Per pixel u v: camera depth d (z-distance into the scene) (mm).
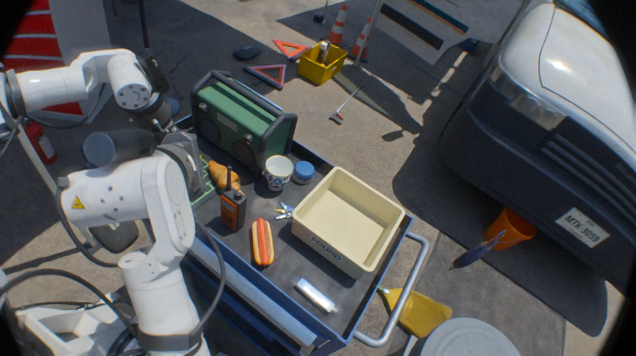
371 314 1516
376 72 3240
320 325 615
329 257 740
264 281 650
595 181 1439
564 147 1457
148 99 544
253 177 872
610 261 1521
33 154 869
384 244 721
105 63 526
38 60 1471
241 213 691
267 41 3117
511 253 2016
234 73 2593
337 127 2443
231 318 1231
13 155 1562
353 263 690
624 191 1342
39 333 469
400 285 1661
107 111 1967
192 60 2581
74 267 1298
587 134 1348
